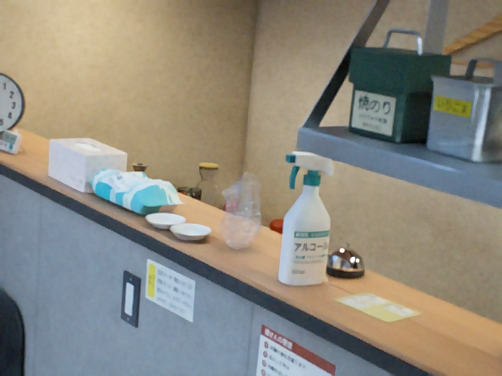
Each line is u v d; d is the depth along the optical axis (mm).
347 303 1757
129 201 2248
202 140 3728
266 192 3776
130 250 2221
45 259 2574
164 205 2253
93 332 2391
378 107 1246
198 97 3669
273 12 3664
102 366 2366
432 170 1117
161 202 2238
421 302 1805
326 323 1685
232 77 3743
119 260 2265
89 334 2408
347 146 1226
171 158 3661
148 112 3551
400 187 3212
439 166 1110
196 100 3667
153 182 2252
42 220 2571
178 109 3627
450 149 1158
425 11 3076
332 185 3473
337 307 1736
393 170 1166
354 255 1918
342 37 3379
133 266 2216
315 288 1831
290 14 3588
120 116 3484
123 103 3479
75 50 3317
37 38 3225
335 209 3470
